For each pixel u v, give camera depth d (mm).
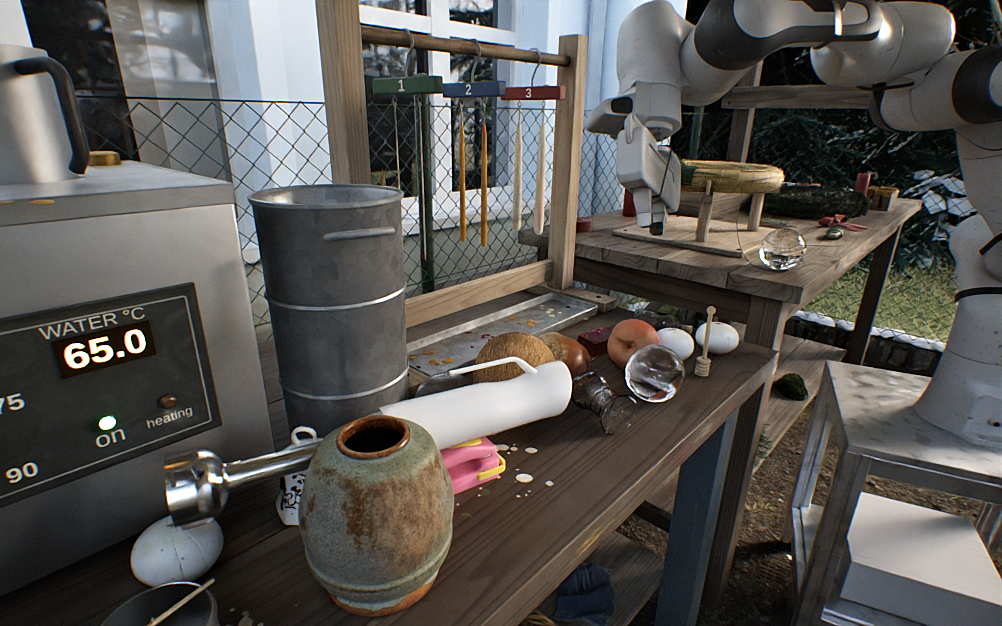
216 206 444
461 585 442
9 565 402
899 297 3456
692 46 708
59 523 419
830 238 1266
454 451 535
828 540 1013
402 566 384
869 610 1079
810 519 1323
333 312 518
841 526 993
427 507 389
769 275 972
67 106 422
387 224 526
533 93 917
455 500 540
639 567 1112
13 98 425
